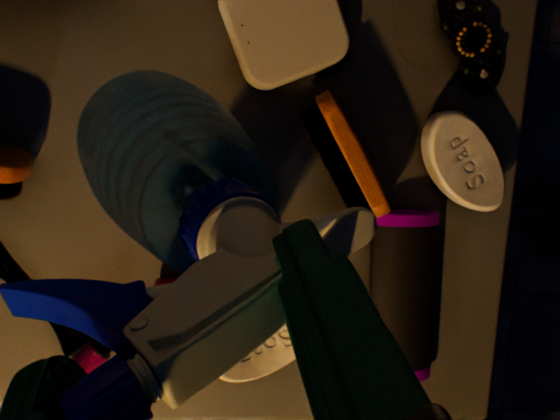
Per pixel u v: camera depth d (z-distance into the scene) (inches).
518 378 63.02
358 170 17.11
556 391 63.90
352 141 16.90
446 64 19.01
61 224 17.94
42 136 17.50
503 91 19.42
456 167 18.50
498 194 18.54
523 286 61.57
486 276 20.28
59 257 18.07
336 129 16.84
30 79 17.23
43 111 17.41
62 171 17.72
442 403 20.72
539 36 57.96
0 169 15.65
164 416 19.29
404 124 19.08
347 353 3.58
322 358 3.71
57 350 18.47
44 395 5.08
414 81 18.93
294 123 18.55
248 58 17.20
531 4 19.14
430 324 19.48
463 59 18.62
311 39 17.39
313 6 17.27
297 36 17.32
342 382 3.42
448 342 20.43
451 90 19.15
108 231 18.17
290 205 18.91
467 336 20.50
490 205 18.49
